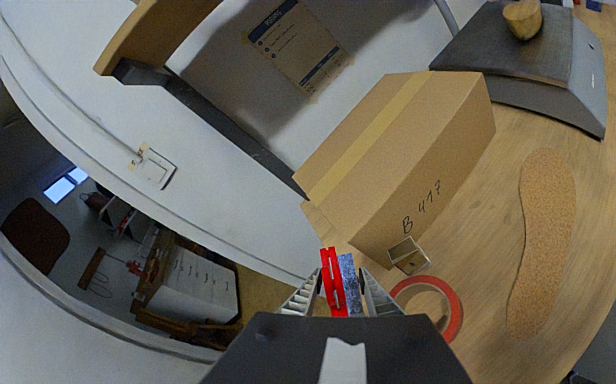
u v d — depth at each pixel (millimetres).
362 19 472
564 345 71
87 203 1690
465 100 245
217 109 434
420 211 292
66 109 326
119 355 602
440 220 313
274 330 56
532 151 236
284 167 542
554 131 209
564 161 179
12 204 792
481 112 268
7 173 708
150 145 451
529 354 109
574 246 129
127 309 1404
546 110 214
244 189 580
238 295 2047
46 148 1355
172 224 539
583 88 121
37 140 1114
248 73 459
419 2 482
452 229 289
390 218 272
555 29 152
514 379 102
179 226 548
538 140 232
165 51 310
